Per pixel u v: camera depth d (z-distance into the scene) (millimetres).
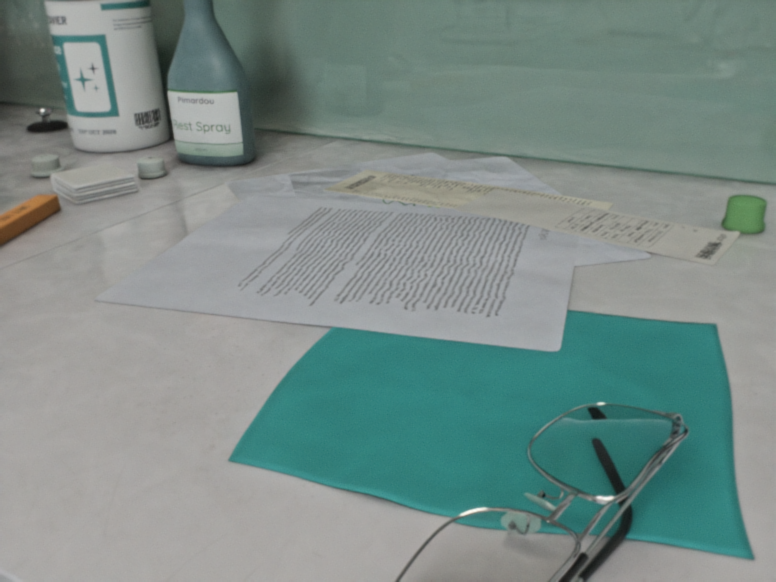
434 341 392
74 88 778
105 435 323
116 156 787
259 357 383
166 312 435
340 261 493
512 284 452
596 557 246
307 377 361
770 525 262
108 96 777
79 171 671
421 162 723
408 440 312
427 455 303
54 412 341
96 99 777
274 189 657
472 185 647
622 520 261
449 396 343
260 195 642
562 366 365
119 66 770
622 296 438
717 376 352
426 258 495
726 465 292
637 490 261
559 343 385
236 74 706
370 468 294
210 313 430
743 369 359
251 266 493
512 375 359
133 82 784
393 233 535
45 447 316
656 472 290
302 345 393
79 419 335
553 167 701
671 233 530
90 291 465
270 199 628
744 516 267
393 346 388
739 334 391
